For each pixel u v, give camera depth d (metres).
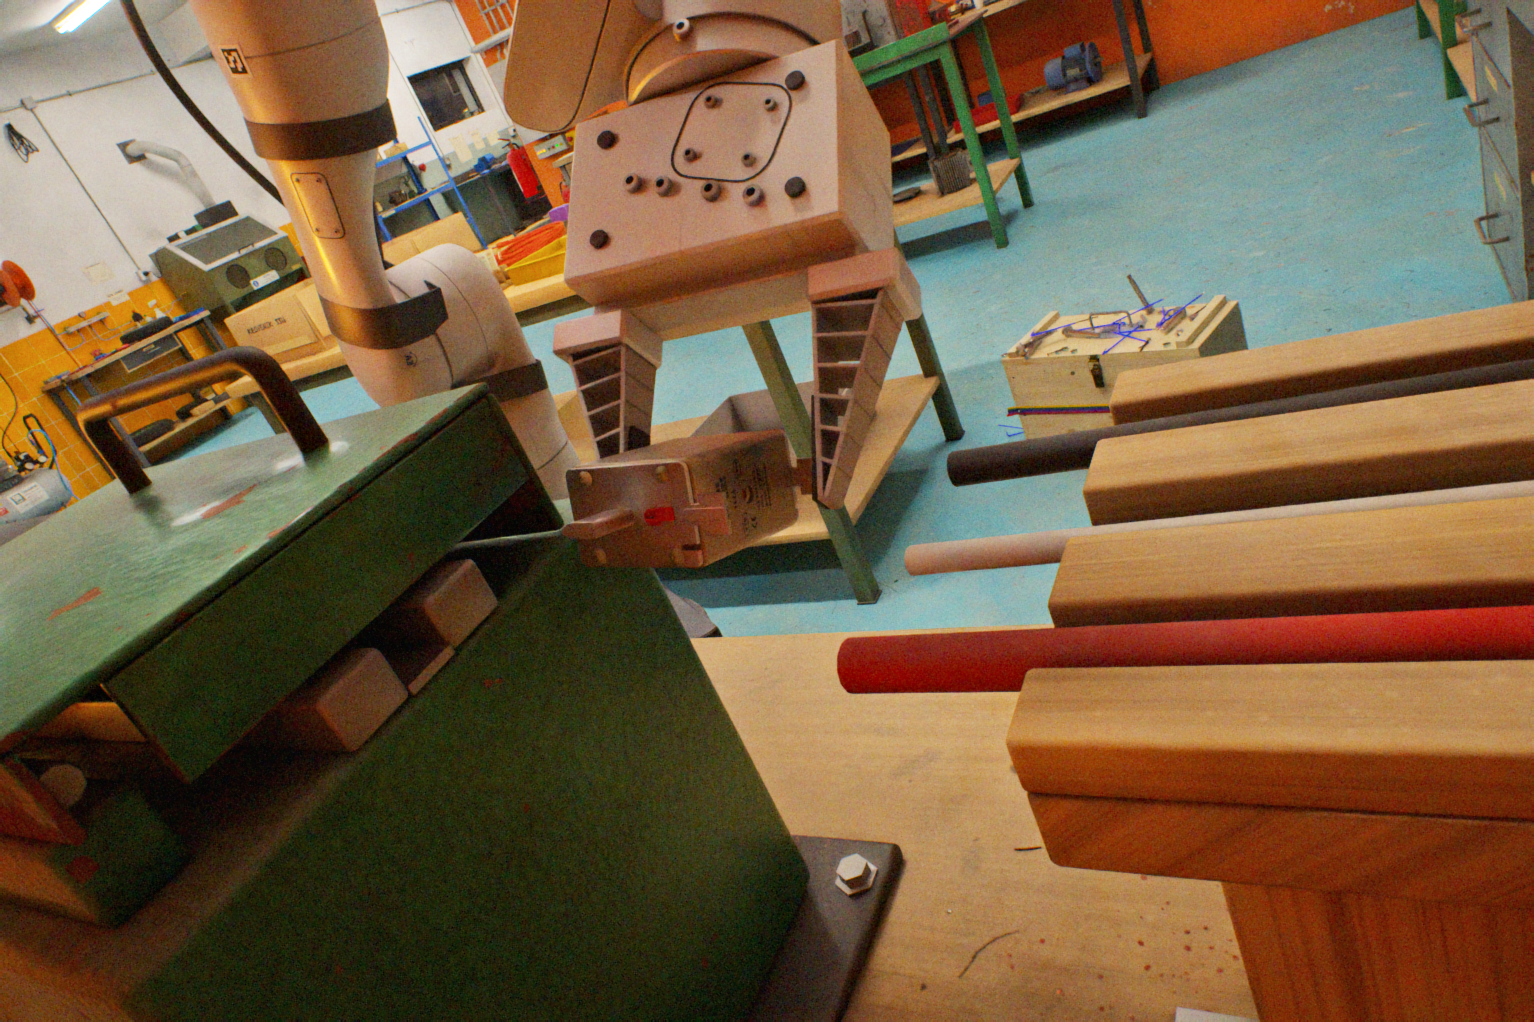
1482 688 0.131
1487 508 0.160
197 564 0.237
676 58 0.304
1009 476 0.250
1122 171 4.219
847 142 0.285
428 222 10.340
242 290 7.906
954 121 5.433
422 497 0.269
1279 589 0.163
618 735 0.317
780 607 2.199
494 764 0.274
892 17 5.221
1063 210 4.053
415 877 0.249
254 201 8.739
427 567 0.268
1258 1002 0.227
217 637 0.219
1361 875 0.141
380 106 0.565
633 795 0.319
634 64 0.323
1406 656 0.144
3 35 6.760
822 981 0.362
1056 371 2.108
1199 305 2.029
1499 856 0.130
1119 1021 0.316
